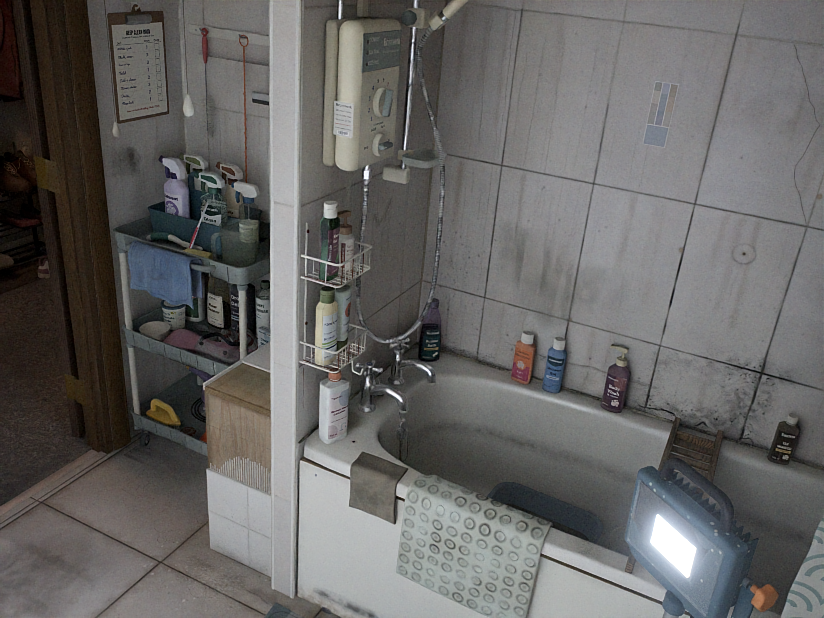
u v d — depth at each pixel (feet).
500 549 5.906
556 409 7.685
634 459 7.466
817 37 5.774
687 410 7.317
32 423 9.599
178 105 8.713
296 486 6.832
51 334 11.664
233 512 7.514
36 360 10.954
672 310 7.035
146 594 7.304
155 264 7.759
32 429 9.488
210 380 7.146
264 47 8.029
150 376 9.493
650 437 7.330
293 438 6.594
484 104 7.154
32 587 7.272
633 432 7.393
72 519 8.134
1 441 9.226
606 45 6.479
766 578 7.141
